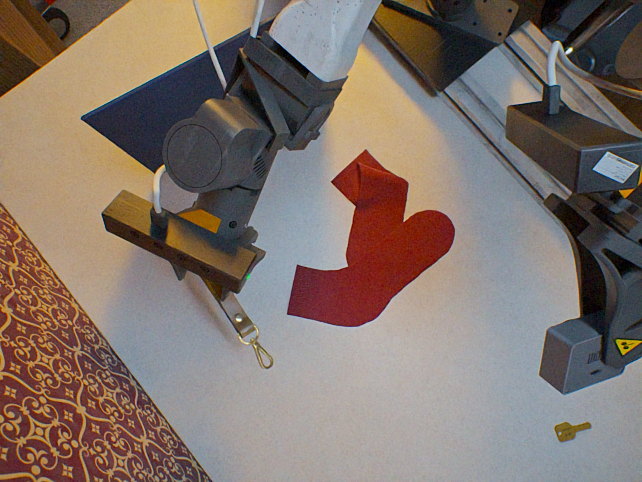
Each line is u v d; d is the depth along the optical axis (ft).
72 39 5.318
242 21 2.374
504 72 2.329
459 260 2.213
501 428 2.118
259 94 1.212
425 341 2.167
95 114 1.539
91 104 2.324
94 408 1.713
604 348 1.067
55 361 1.713
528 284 2.197
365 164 2.268
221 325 2.183
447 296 2.193
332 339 2.171
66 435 1.483
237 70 1.308
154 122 1.786
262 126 1.201
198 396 2.144
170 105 1.732
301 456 2.108
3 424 1.310
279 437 2.119
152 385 2.152
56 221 2.251
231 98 1.213
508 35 2.194
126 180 2.274
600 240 0.878
